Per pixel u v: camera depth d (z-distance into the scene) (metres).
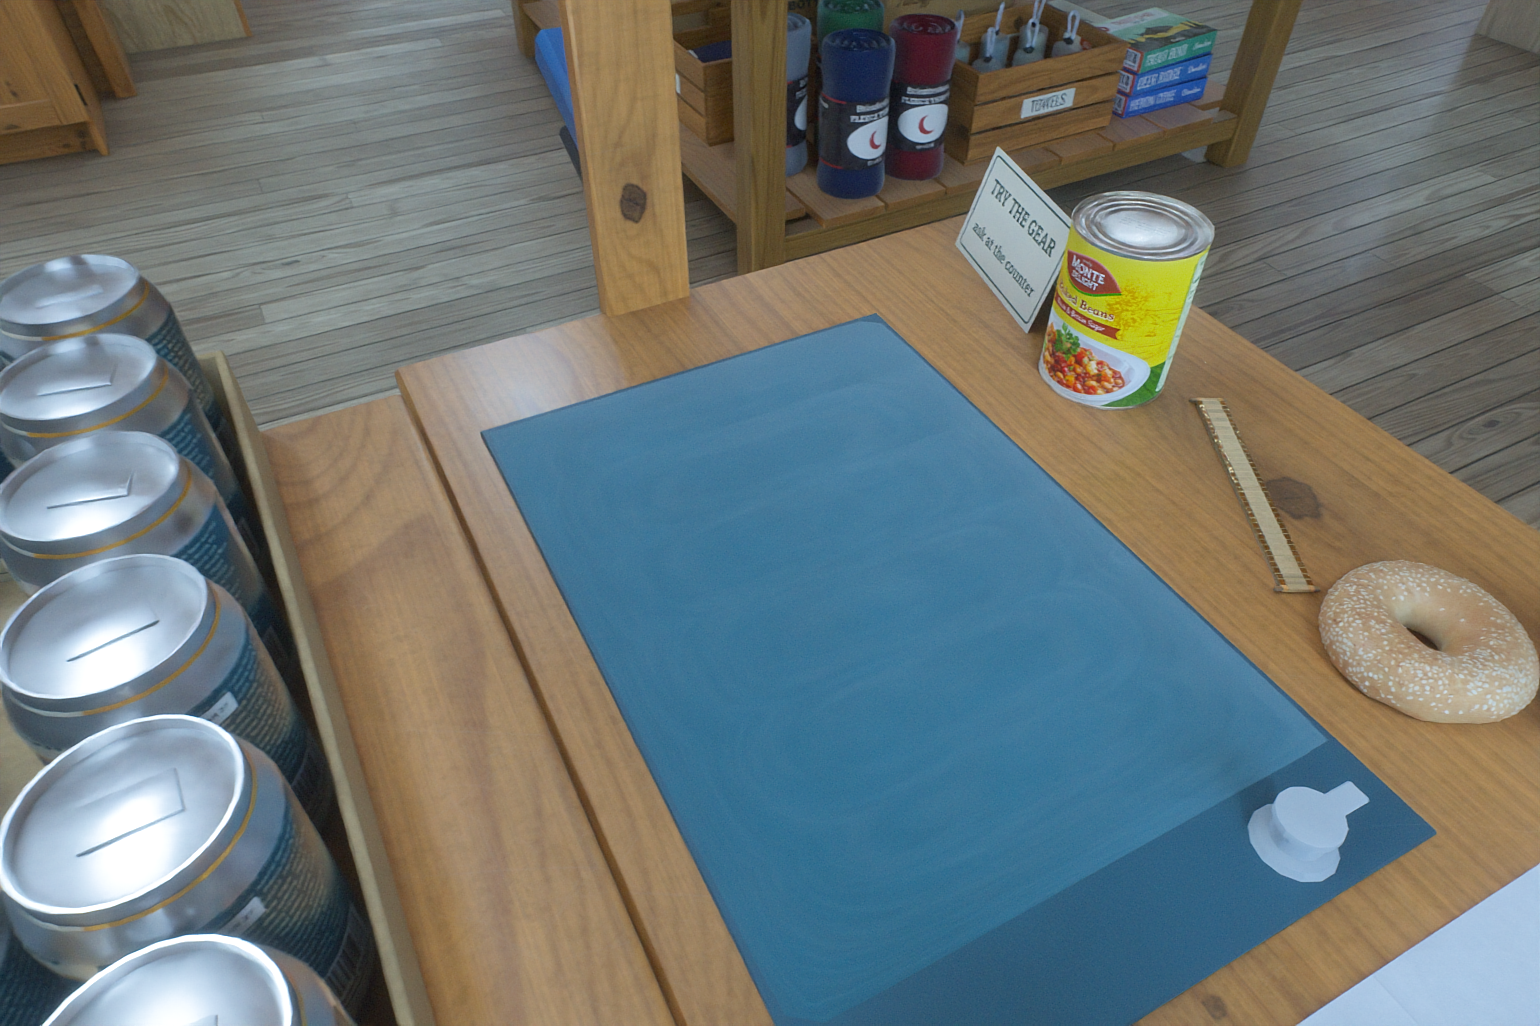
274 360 1.999
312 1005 0.237
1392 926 0.392
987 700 0.456
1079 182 2.552
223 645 0.314
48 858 0.256
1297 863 0.402
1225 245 2.333
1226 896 0.396
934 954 0.379
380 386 1.943
